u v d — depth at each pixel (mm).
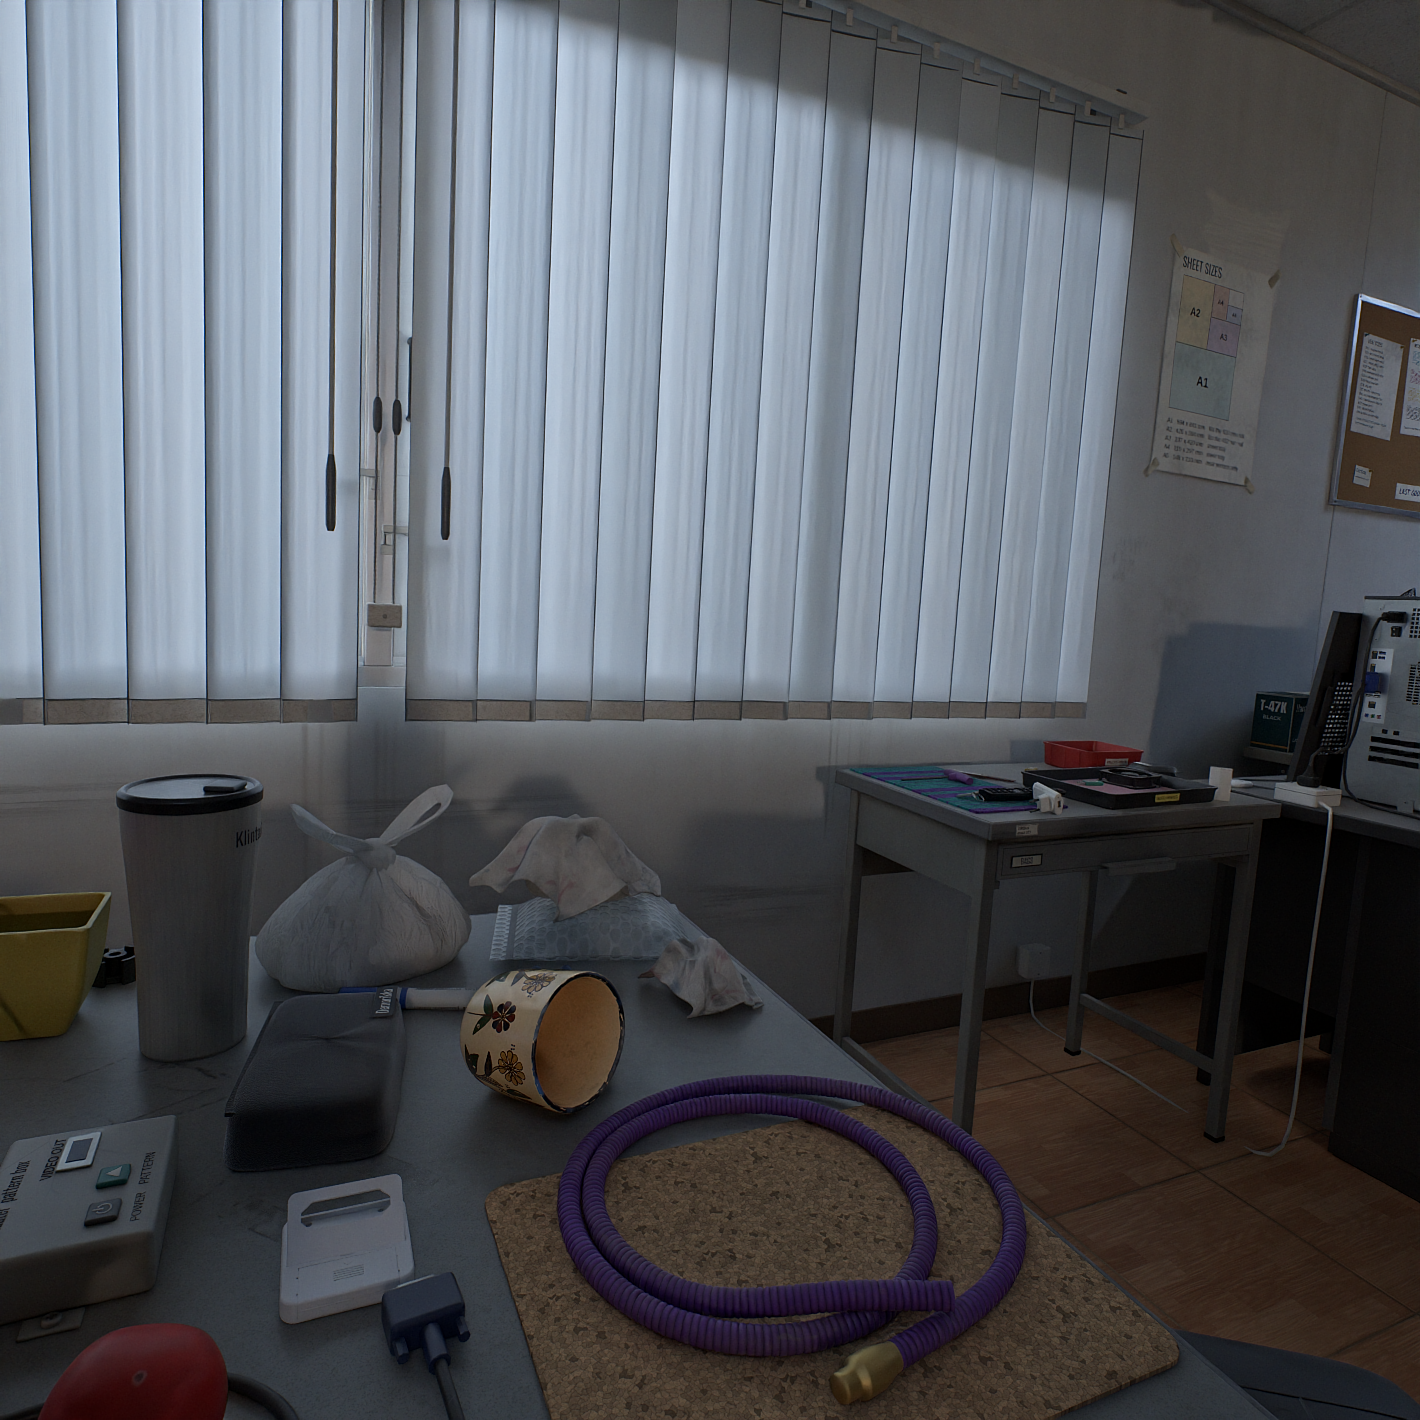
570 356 1733
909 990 2366
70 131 1368
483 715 1747
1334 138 2654
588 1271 453
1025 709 2325
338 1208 490
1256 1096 2159
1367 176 2735
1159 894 2732
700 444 1851
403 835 828
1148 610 2567
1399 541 3024
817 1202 529
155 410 1457
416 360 1622
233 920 658
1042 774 1919
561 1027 665
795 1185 544
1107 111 2212
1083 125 2181
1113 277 2269
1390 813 1820
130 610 1473
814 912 2210
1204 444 2571
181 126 1430
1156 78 2344
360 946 763
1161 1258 1588
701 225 1801
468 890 1844
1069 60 2222
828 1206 526
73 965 657
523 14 1624
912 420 2073
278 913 784
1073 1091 2136
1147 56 2323
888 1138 598
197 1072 637
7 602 1408
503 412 1694
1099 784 1904
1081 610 2357
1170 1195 1765
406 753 1760
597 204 1711
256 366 1514
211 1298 439
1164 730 2654
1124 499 2476
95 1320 422
